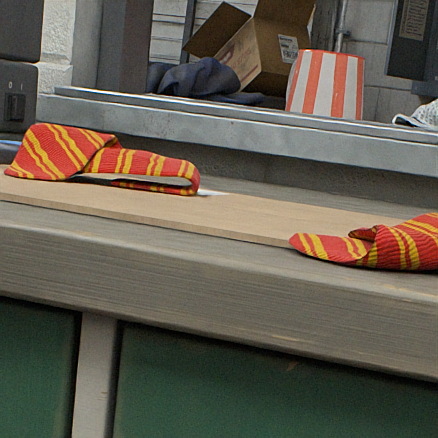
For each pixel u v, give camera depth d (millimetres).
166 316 503
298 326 481
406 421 493
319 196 1026
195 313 497
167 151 1176
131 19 1244
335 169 1113
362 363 475
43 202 599
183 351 526
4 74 974
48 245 518
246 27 4768
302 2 4794
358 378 497
